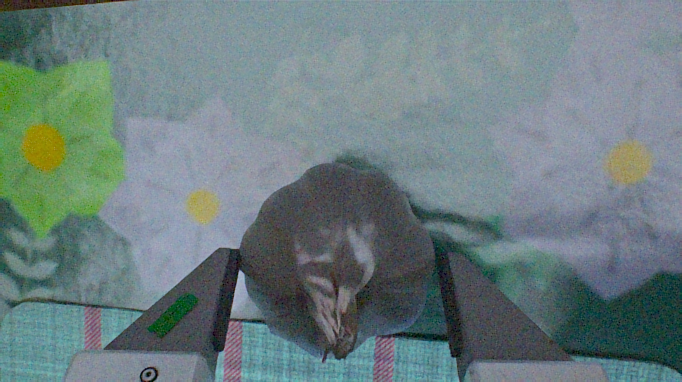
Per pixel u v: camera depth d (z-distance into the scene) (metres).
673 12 0.142
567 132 0.149
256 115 0.161
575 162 0.150
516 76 0.149
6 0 0.992
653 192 0.148
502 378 0.104
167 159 0.166
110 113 0.167
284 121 0.160
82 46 0.165
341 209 0.123
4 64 0.169
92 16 0.164
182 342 0.112
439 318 0.160
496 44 0.149
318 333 0.125
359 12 0.153
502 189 0.153
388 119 0.155
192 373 0.105
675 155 0.146
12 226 0.176
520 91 0.150
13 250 0.177
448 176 0.155
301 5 0.155
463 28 0.150
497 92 0.150
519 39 0.148
